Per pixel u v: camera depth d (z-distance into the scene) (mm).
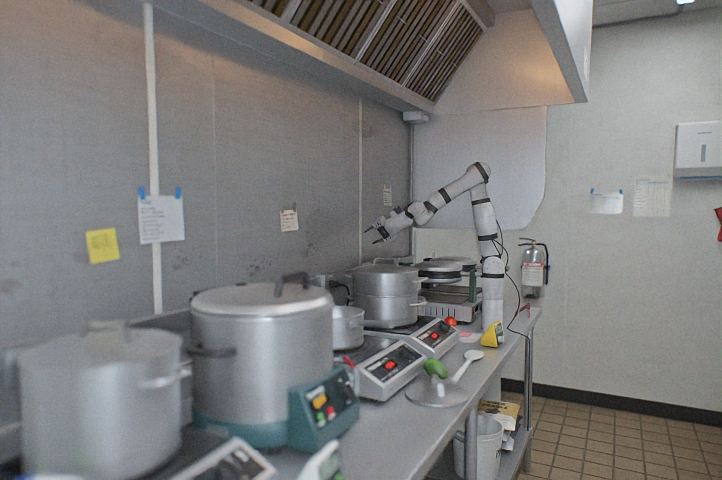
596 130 3652
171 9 1393
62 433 817
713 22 3323
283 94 1893
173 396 931
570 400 3841
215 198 1595
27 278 1103
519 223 2820
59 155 1155
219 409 1147
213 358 1146
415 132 3052
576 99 2572
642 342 3612
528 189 2788
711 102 3351
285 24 1658
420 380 1645
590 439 3238
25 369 826
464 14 2516
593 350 3755
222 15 1432
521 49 2759
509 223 2844
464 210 2951
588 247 3723
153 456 885
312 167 2086
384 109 2693
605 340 3715
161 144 1403
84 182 1209
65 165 1168
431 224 3045
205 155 1551
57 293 1161
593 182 3681
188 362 1505
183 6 1371
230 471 915
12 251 1075
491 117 2850
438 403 1434
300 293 1236
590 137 3672
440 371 1639
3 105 1051
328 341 1246
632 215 3587
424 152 3035
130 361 844
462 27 2592
